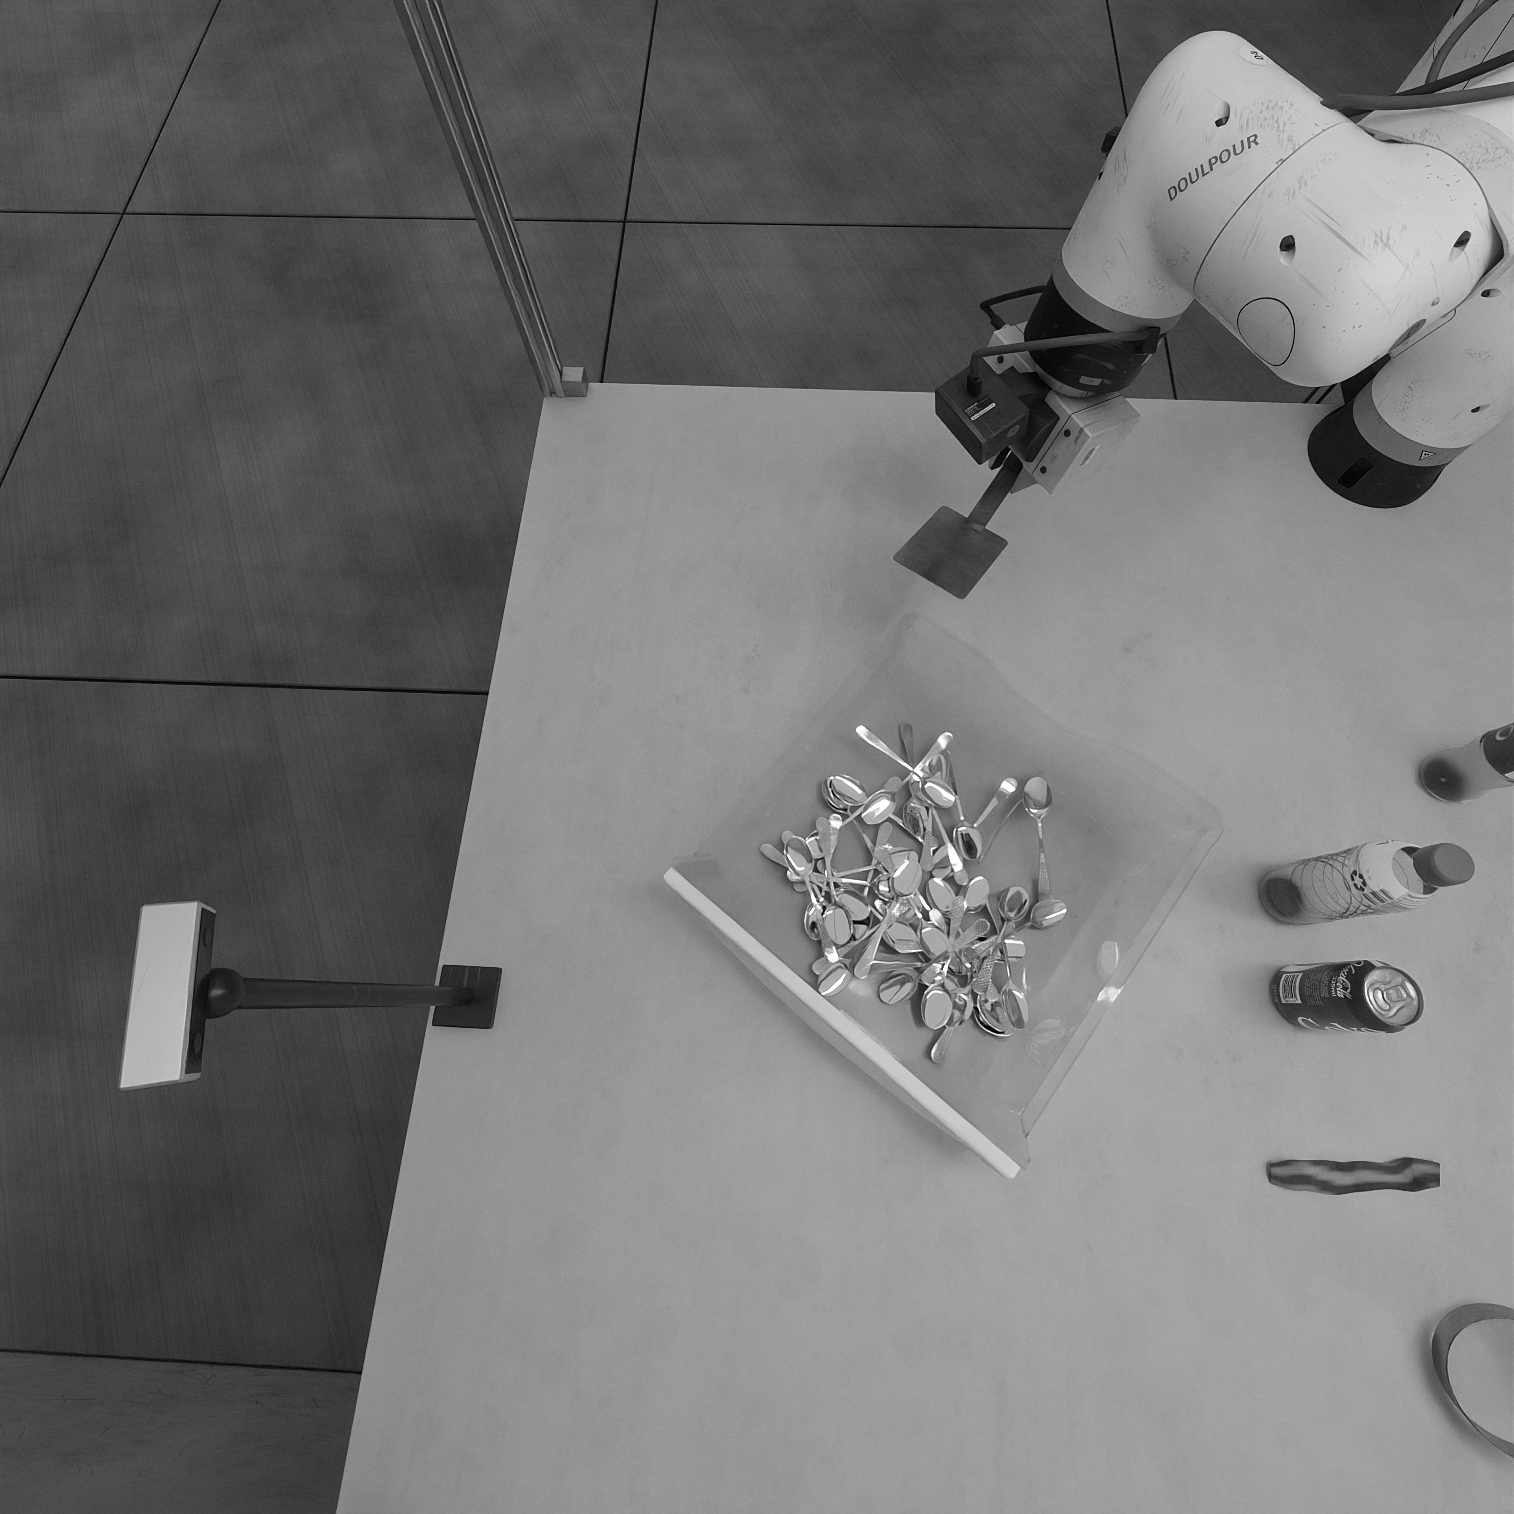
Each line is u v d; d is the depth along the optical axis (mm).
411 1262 681
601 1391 648
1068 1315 660
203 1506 927
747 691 861
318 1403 1163
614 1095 724
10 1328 1280
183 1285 1297
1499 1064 721
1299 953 757
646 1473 629
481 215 773
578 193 2170
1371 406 868
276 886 1522
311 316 2029
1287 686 853
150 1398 1156
